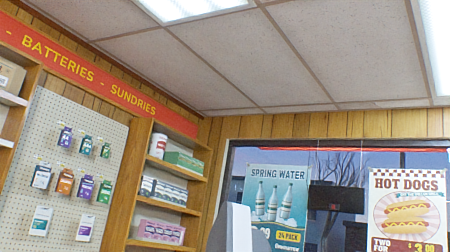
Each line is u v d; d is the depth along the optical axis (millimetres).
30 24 2185
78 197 2391
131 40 2367
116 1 1981
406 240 2435
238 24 2000
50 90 2277
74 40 2410
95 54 2557
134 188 2563
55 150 2269
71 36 2390
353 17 1786
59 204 2279
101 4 2032
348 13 1764
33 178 2055
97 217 2507
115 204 2603
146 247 2888
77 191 2387
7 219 2021
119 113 2721
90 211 2463
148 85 2953
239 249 93
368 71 2249
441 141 2504
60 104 2307
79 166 2405
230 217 100
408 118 2617
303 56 2206
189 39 2234
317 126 2945
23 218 2094
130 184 2595
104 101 2613
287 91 2712
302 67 2335
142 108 2873
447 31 1758
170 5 1922
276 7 1809
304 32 1970
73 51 2384
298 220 2841
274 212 2960
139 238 2637
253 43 2159
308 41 2046
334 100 2728
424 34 1804
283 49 2168
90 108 2514
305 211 2837
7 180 2028
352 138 2788
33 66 2079
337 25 1866
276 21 1918
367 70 2239
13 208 2050
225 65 2480
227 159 3325
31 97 1998
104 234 2561
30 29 2152
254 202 3077
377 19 1771
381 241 2507
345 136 2803
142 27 2191
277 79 2553
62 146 2203
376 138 2702
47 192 2217
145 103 2901
